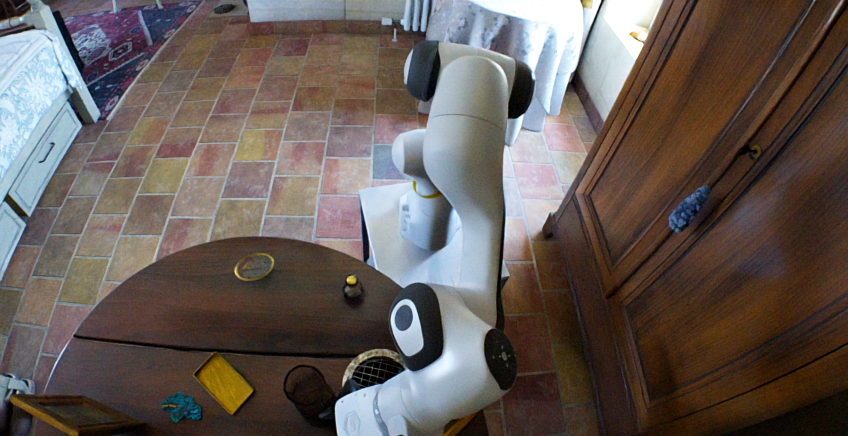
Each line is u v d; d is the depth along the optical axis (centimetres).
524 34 187.5
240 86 243.6
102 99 228.5
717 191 84.7
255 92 240.8
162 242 172.5
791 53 59.0
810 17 52.5
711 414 80.8
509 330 166.5
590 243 150.9
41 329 137.7
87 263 160.3
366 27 288.2
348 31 289.6
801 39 55.8
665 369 103.0
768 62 66.3
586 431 143.3
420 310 47.2
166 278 87.6
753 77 71.5
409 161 91.4
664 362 103.9
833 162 53.1
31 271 152.4
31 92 146.9
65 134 193.6
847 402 78.8
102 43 272.1
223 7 309.2
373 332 86.5
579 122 253.8
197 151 207.6
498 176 53.6
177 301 84.7
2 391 92.3
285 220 187.1
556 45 197.2
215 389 74.6
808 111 57.5
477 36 196.2
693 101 93.0
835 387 49.7
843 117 49.9
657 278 110.0
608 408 129.7
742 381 72.7
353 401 55.8
